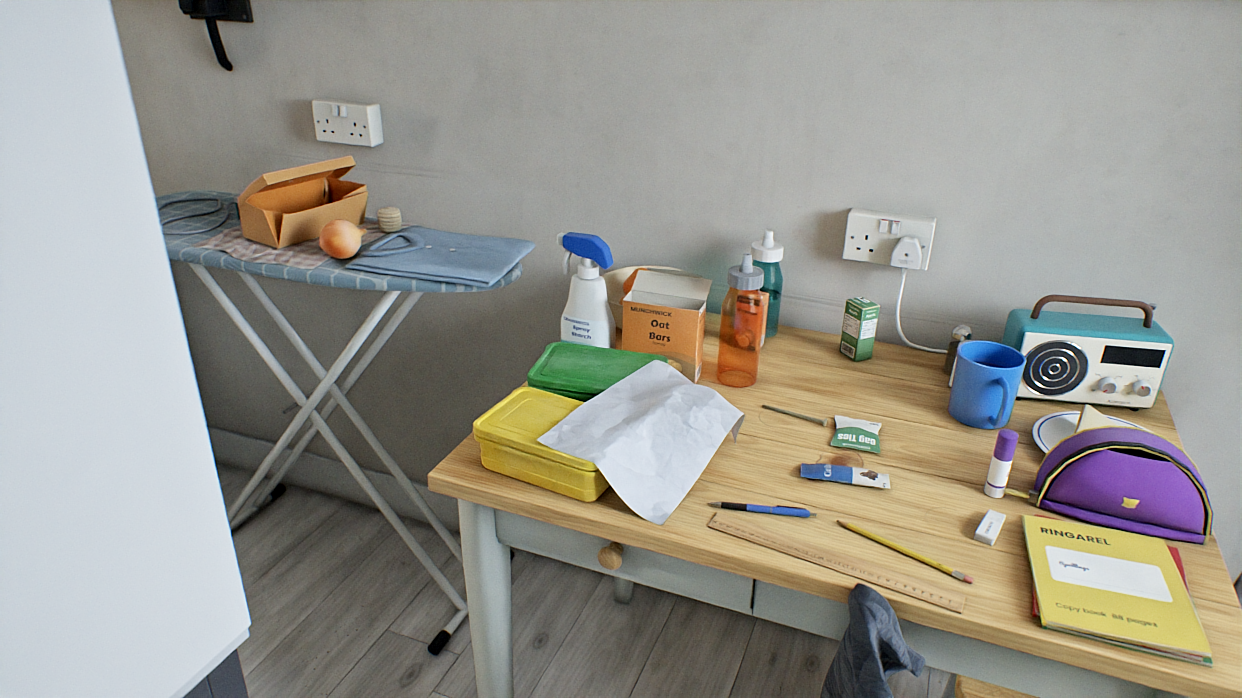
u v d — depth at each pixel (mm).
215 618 856
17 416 631
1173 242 1369
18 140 596
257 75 1915
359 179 1925
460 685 1796
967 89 1392
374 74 1800
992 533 1072
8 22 576
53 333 645
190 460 790
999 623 948
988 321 1529
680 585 1148
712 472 1203
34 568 665
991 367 1270
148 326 721
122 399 711
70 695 716
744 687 1803
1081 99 1337
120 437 716
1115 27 1283
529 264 1846
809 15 1436
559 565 2139
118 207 676
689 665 1855
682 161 1623
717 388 1424
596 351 1390
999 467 1139
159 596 785
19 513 646
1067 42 1314
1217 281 1368
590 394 1288
